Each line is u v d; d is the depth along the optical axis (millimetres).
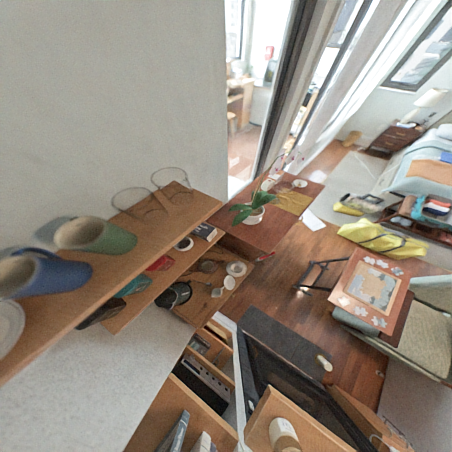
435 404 953
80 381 345
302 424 439
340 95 1247
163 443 396
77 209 291
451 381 954
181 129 342
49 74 170
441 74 1951
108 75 204
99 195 304
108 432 294
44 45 156
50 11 147
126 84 223
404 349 1021
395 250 1630
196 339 881
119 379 397
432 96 1999
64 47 166
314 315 1481
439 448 843
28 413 261
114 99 224
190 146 396
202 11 232
